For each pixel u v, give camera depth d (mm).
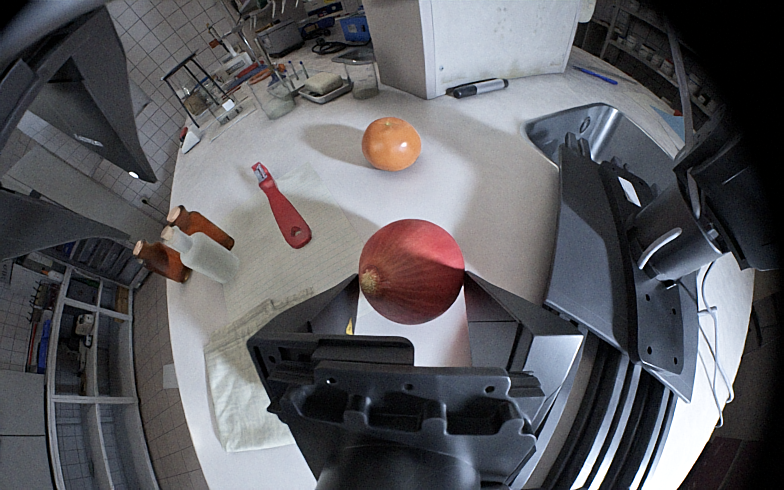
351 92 284
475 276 102
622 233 84
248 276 230
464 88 193
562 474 91
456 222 173
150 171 71
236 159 322
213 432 199
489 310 82
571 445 95
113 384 1745
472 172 179
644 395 75
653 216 52
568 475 83
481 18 101
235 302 227
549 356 50
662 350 56
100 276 1497
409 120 223
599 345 107
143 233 1717
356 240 198
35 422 598
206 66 992
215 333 224
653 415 59
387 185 204
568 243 106
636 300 72
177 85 1007
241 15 478
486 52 152
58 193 767
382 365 51
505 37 122
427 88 207
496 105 190
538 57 144
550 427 93
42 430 628
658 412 56
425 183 192
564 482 82
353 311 130
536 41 115
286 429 169
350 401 54
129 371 1638
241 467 180
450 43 142
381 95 257
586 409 97
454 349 152
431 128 209
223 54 965
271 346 73
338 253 201
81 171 1015
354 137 241
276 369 67
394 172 206
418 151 176
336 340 66
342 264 197
